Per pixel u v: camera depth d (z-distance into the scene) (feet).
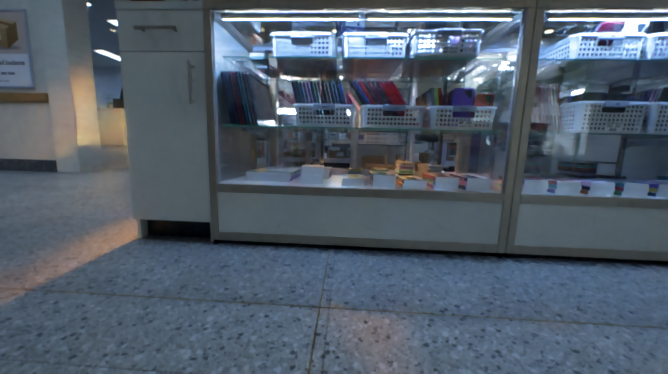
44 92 10.813
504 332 2.078
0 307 2.219
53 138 10.985
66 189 7.441
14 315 2.124
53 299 2.348
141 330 1.994
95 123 11.717
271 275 2.881
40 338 1.888
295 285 2.689
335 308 2.325
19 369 1.631
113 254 3.303
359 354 1.819
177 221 3.955
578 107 3.435
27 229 4.119
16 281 2.625
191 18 3.346
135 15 3.381
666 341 2.026
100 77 29.250
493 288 2.733
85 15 11.111
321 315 2.226
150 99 3.522
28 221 4.513
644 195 3.422
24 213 4.982
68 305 2.269
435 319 2.213
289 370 1.676
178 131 3.561
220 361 1.730
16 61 10.660
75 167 11.105
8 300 2.317
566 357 1.842
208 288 2.591
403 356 1.812
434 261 3.348
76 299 2.357
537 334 2.065
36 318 2.095
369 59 3.523
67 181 8.834
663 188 3.403
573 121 3.507
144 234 3.938
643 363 1.807
